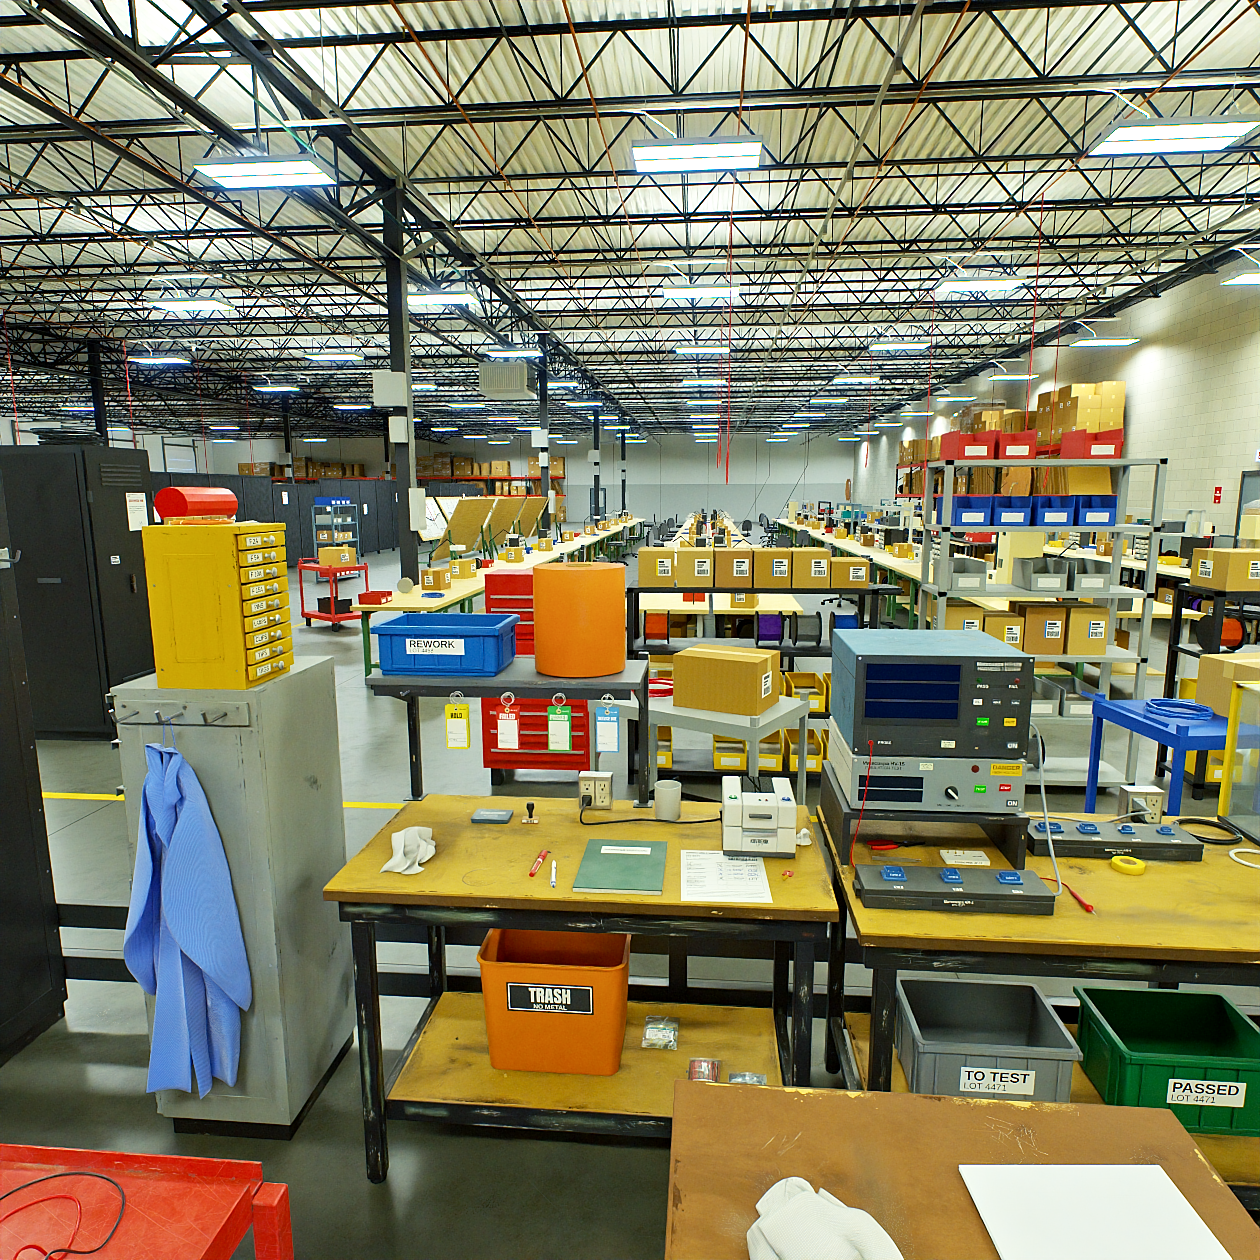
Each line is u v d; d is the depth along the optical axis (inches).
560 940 99.20
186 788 80.86
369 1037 83.29
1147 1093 80.74
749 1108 39.15
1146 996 90.23
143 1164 43.29
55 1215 40.74
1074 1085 87.95
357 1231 80.61
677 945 105.13
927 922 72.74
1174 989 100.21
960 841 89.58
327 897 79.48
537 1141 91.73
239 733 83.87
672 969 105.74
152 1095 98.98
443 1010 101.13
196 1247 38.98
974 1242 32.11
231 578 81.48
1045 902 73.62
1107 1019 91.06
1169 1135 37.41
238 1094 91.03
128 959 83.95
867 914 74.16
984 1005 92.09
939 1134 37.52
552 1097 86.49
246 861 86.23
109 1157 43.41
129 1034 110.19
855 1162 35.97
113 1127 93.99
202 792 83.21
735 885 79.64
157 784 80.60
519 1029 89.25
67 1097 98.70
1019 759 80.91
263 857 85.98
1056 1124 38.09
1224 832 91.68
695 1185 34.80
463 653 88.21
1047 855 85.68
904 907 74.84
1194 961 70.22
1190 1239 31.86
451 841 90.08
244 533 81.54
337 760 101.80
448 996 103.94
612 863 83.38
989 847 88.04
